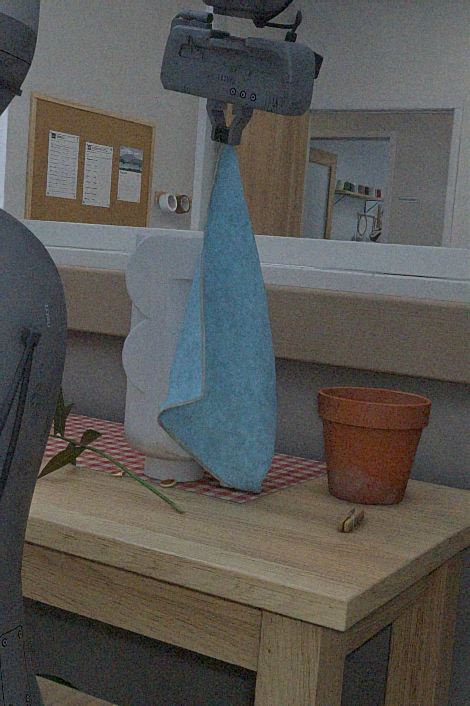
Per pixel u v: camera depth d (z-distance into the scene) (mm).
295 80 1048
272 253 1617
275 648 938
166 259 1166
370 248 1528
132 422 1209
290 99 1051
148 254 1172
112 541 981
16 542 739
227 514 1097
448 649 1268
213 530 1031
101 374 1639
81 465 1275
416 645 1246
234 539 1004
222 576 917
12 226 702
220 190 1152
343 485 1193
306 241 1584
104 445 1410
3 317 661
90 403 1654
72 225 1829
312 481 1288
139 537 986
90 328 1595
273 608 891
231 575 912
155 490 1115
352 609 865
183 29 1133
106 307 1576
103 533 991
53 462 1192
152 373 1184
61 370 725
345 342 1366
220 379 1169
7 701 726
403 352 1323
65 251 1755
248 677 1523
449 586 1239
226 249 1157
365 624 1068
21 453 701
